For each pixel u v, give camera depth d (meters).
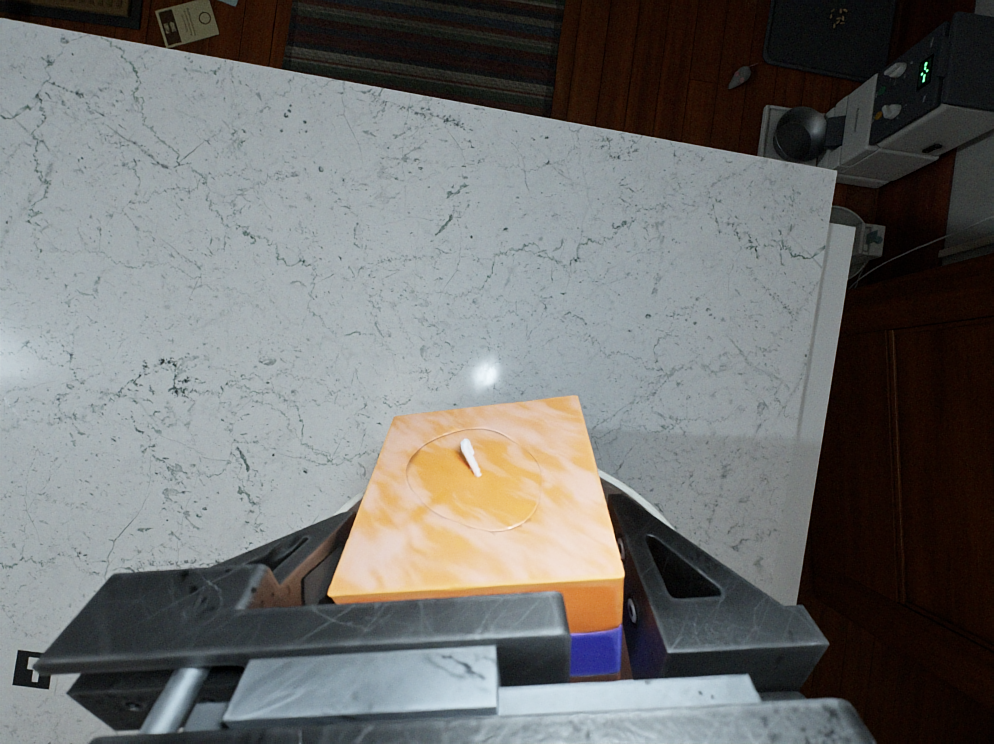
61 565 0.378
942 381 0.817
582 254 0.392
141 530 0.380
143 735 0.055
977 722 1.173
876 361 0.937
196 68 0.380
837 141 1.069
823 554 1.108
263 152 0.382
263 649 0.064
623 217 0.394
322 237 0.384
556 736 0.052
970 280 0.753
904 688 1.166
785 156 1.112
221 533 0.382
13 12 1.078
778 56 1.145
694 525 0.397
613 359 0.394
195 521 0.381
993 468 0.742
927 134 0.922
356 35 1.107
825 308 0.403
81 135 0.377
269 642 0.065
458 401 0.389
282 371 0.384
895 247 1.089
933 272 0.813
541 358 0.391
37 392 0.376
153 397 0.380
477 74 1.117
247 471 0.383
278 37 1.105
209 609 0.071
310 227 0.384
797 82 1.151
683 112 1.141
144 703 0.072
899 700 1.165
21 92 0.375
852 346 0.995
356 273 0.386
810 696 1.159
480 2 1.117
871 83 0.999
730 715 0.052
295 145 0.383
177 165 0.380
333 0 1.104
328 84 0.384
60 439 0.377
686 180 0.395
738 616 0.086
